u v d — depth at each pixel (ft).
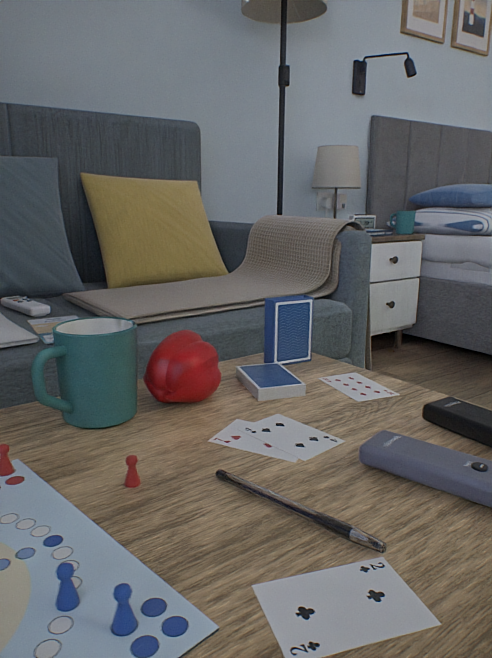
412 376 6.782
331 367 2.365
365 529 1.205
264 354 2.413
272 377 2.082
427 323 7.879
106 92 5.871
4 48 5.222
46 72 5.482
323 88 7.612
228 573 1.061
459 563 1.095
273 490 1.364
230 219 7.142
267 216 5.426
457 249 7.445
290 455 1.546
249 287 4.709
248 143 7.067
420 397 2.013
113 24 5.770
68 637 0.896
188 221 5.467
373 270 7.146
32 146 4.963
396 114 8.579
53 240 4.630
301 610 0.964
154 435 1.677
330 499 1.325
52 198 4.773
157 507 1.286
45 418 1.801
